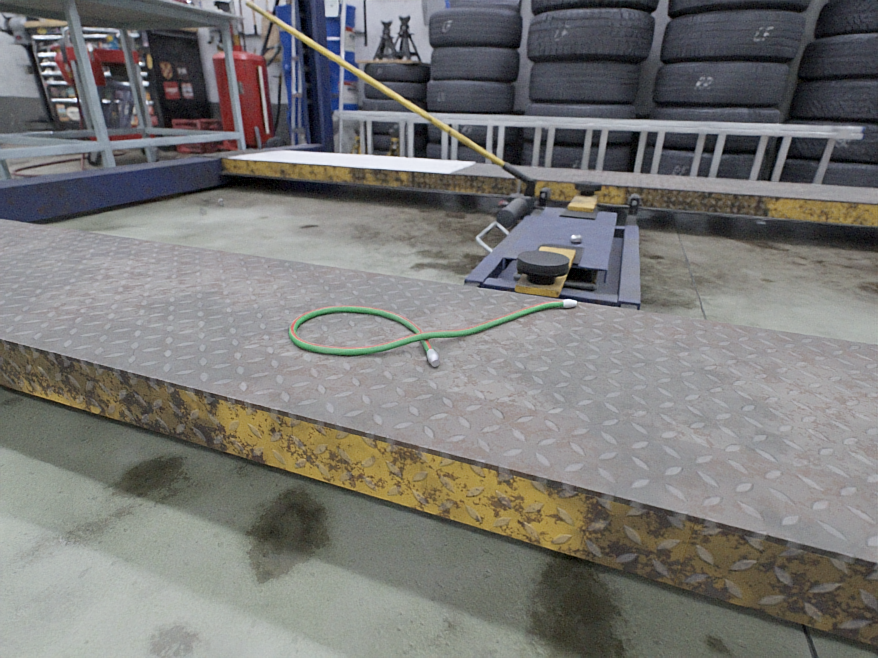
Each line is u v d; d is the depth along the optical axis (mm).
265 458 588
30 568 556
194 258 1045
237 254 1077
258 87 3664
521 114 3924
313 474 569
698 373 640
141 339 696
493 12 3100
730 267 1649
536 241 1412
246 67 3565
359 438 520
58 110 4766
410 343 702
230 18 2927
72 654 472
